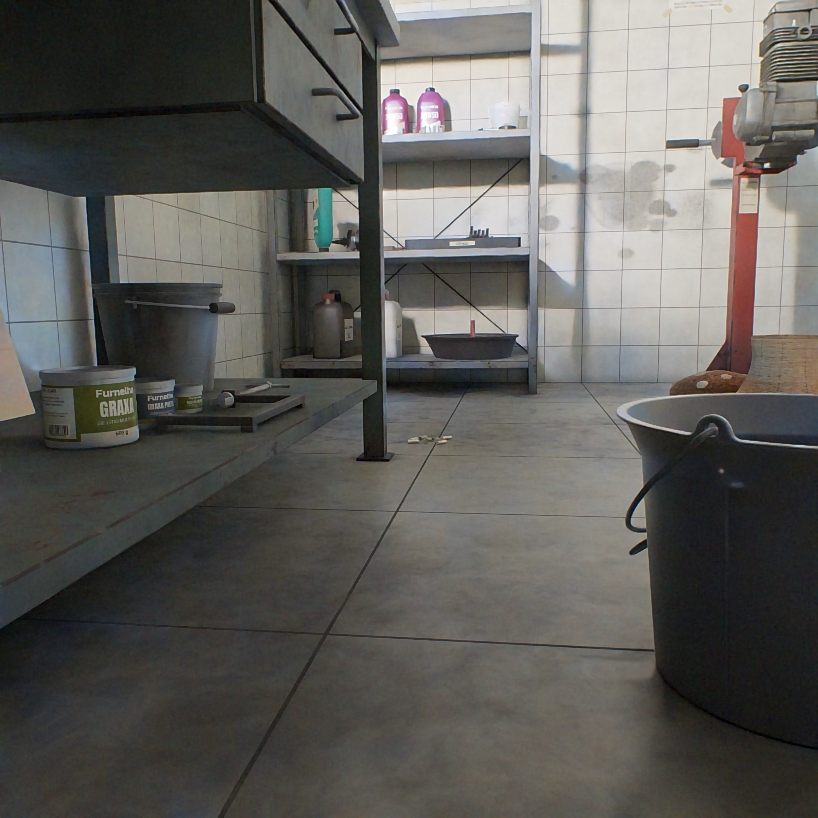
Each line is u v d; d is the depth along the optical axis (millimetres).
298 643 726
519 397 2609
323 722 588
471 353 2758
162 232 2002
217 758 542
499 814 479
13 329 1411
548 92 2927
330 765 532
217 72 821
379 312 1537
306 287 3163
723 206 2894
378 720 589
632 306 2993
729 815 475
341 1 1025
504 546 1008
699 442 519
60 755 549
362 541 1038
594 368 3048
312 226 3130
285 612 800
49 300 1520
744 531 537
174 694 633
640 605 806
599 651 701
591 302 3014
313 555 982
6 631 762
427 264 3085
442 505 1218
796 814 475
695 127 2869
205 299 1306
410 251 2693
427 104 2900
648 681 644
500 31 2698
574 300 3022
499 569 921
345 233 3115
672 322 2980
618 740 558
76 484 661
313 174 1244
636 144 2908
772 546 526
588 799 492
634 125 2899
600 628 750
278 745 558
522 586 865
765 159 2189
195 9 815
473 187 3016
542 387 2910
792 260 2886
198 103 829
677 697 618
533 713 596
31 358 1464
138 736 572
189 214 2167
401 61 2988
